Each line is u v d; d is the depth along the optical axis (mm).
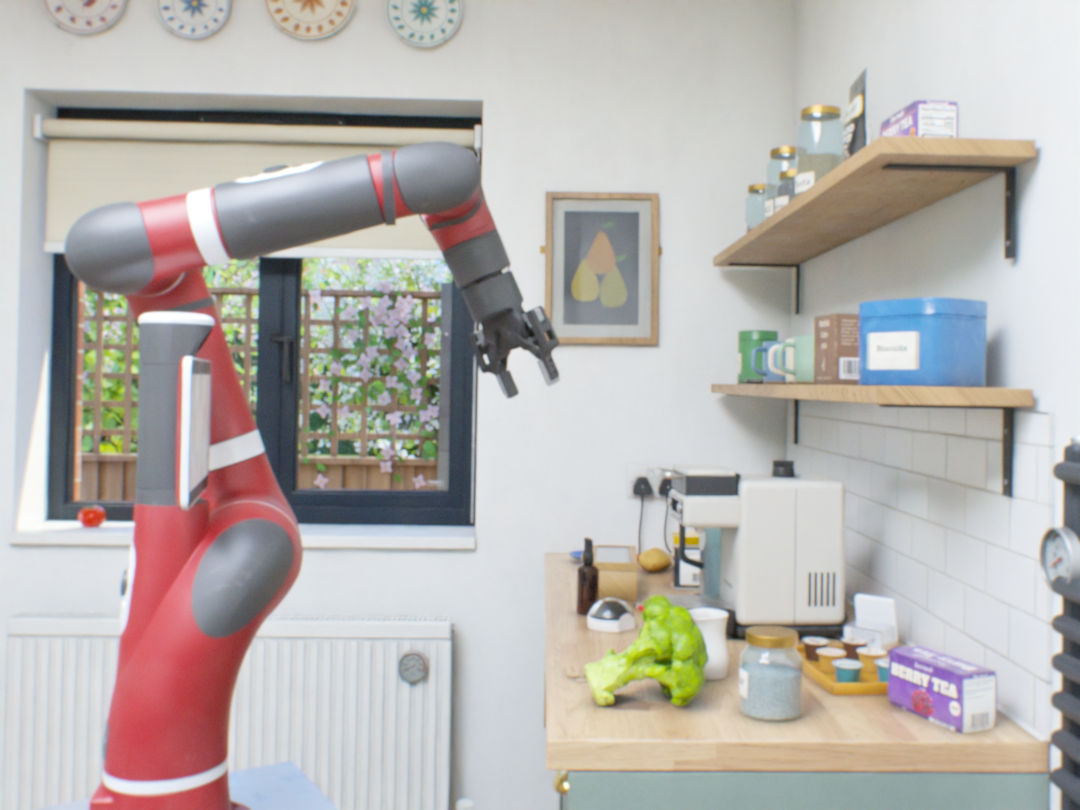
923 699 1392
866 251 2101
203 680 1135
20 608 2655
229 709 1189
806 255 2424
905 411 1835
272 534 1201
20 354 2681
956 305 1385
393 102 2757
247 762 2567
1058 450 1308
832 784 1301
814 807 1300
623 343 2698
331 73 2704
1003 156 1359
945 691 1356
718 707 1427
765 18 2747
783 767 1298
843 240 2165
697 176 2734
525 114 2720
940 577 1662
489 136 2716
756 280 2735
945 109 1462
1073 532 1097
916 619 1764
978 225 1561
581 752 1290
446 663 2587
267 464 1395
